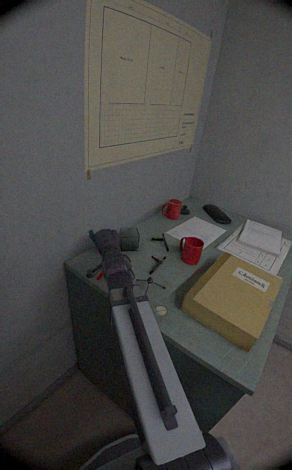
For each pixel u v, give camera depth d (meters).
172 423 0.358
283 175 1.287
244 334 0.648
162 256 1.016
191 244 1.024
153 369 0.408
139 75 0.834
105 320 0.892
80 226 0.926
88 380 1.324
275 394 1.359
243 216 1.493
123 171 1.003
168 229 1.225
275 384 1.419
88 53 0.637
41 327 0.971
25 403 1.079
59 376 1.251
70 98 0.663
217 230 1.280
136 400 0.385
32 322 0.914
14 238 0.706
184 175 1.509
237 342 0.675
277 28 1.009
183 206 1.397
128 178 1.050
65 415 1.138
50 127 0.654
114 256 0.719
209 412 0.724
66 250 0.916
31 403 1.103
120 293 0.580
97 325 0.953
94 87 0.708
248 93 1.228
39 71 0.555
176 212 1.302
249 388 0.571
